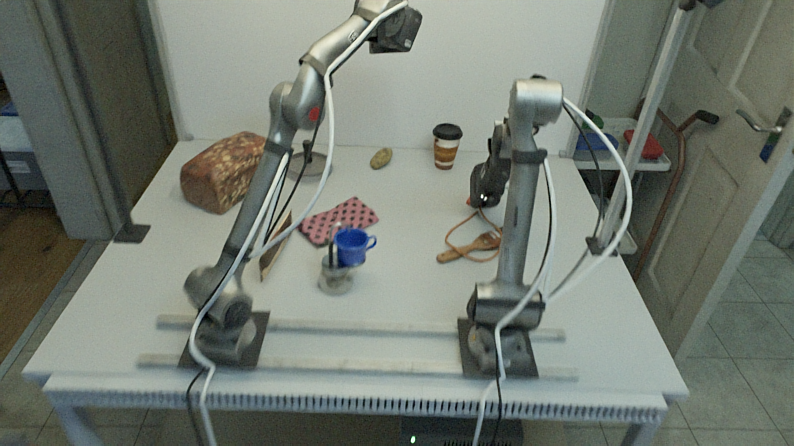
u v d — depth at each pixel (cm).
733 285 248.6
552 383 98.5
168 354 97.1
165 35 144.9
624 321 111.6
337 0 139.4
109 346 100.5
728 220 164.2
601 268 124.5
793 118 139.8
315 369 97.4
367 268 120.7
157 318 104.3
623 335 108.5
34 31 196.8
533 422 161.4
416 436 142.2
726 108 170.7
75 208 242.4
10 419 179.9
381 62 148.9
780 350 219.1
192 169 129.0
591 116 168.9
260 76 151.4
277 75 151.2
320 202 140.0
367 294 114.2
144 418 181.9
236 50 147.2
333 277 111.5
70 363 97.2
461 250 123.7
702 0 90.1
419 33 144.2
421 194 145.1
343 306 111.1
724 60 174.5
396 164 156.9
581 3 139.6
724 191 168.4
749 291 245.9
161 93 342.4
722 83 174.4
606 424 188.2
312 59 86.0
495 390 97.0
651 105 107.5
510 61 148.6
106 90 251.1
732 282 250.2
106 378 95.4
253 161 137.1
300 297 112.6
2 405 183.8
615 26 206.7
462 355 99.2
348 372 97.5
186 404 96.2
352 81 152.1
